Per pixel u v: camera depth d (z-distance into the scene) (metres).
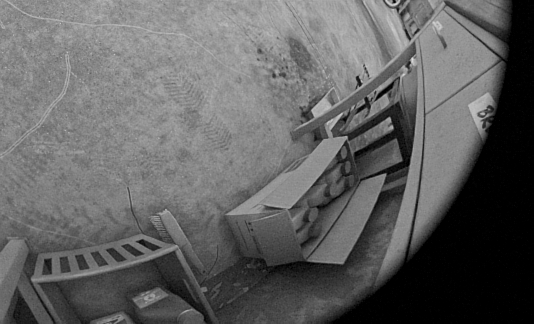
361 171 0.493
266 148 0.690
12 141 0.533
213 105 0.773
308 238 0.269
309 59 1.054
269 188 0.534
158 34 0.909
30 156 0.523
